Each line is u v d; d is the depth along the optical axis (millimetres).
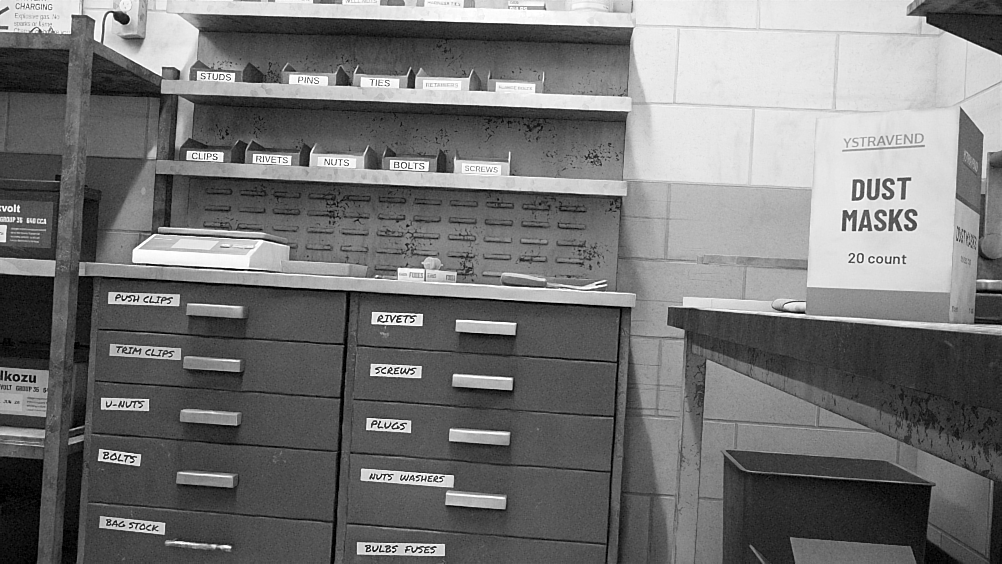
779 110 2120
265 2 2018
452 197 2162
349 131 2187
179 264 1795
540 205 2143
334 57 2193
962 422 521
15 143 2280
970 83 1911
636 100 2149
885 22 2102
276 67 2205
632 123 2148
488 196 2155
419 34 2148
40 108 2276
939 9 1580
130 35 2221
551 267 2139
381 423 1731
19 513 1995
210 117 2217
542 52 2150
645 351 2137
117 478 1774
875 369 556
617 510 1708
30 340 2070
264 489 1749
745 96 2127
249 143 2207
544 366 1706
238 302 1759
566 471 1700
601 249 2130
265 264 1907
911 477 1868
